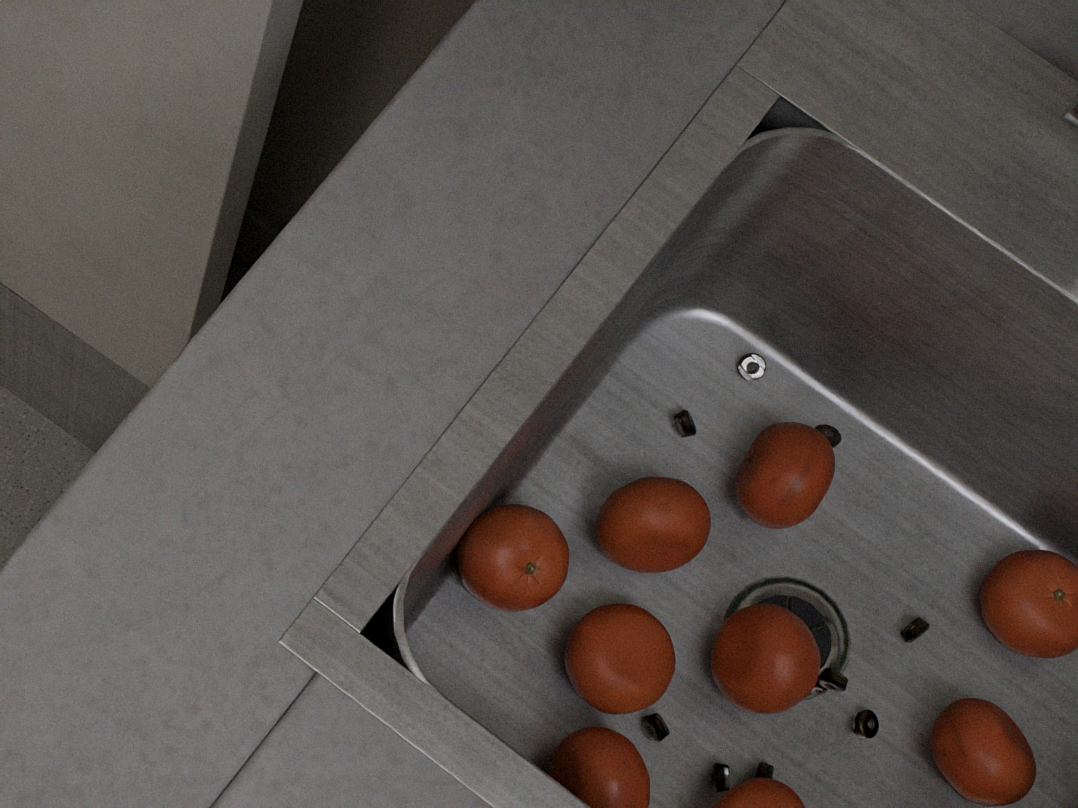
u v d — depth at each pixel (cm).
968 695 101.0
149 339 146.1
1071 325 89.8
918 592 102.3
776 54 91.3
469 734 83.6
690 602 102.0
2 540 178.6
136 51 109.9
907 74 91.1
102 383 161.0
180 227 125.9
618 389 104.8
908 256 93.3
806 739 100.4
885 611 102.0
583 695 98.5
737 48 91.5
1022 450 98.7
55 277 147.9
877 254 94.6
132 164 122.6
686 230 94.0
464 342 87.9
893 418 103.4
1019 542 103.0
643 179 89.9
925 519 103.2
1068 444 96.1
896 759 100.2
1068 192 89.8
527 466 103.5
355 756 83.5
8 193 139.9
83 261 141.6
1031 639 98.8
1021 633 98.9
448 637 101.5
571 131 90.4
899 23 91.7
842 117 90.5
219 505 86.0
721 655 98.7
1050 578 98.7
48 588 85.1
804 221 96.1
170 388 87.3
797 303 101.3
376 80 145.1
